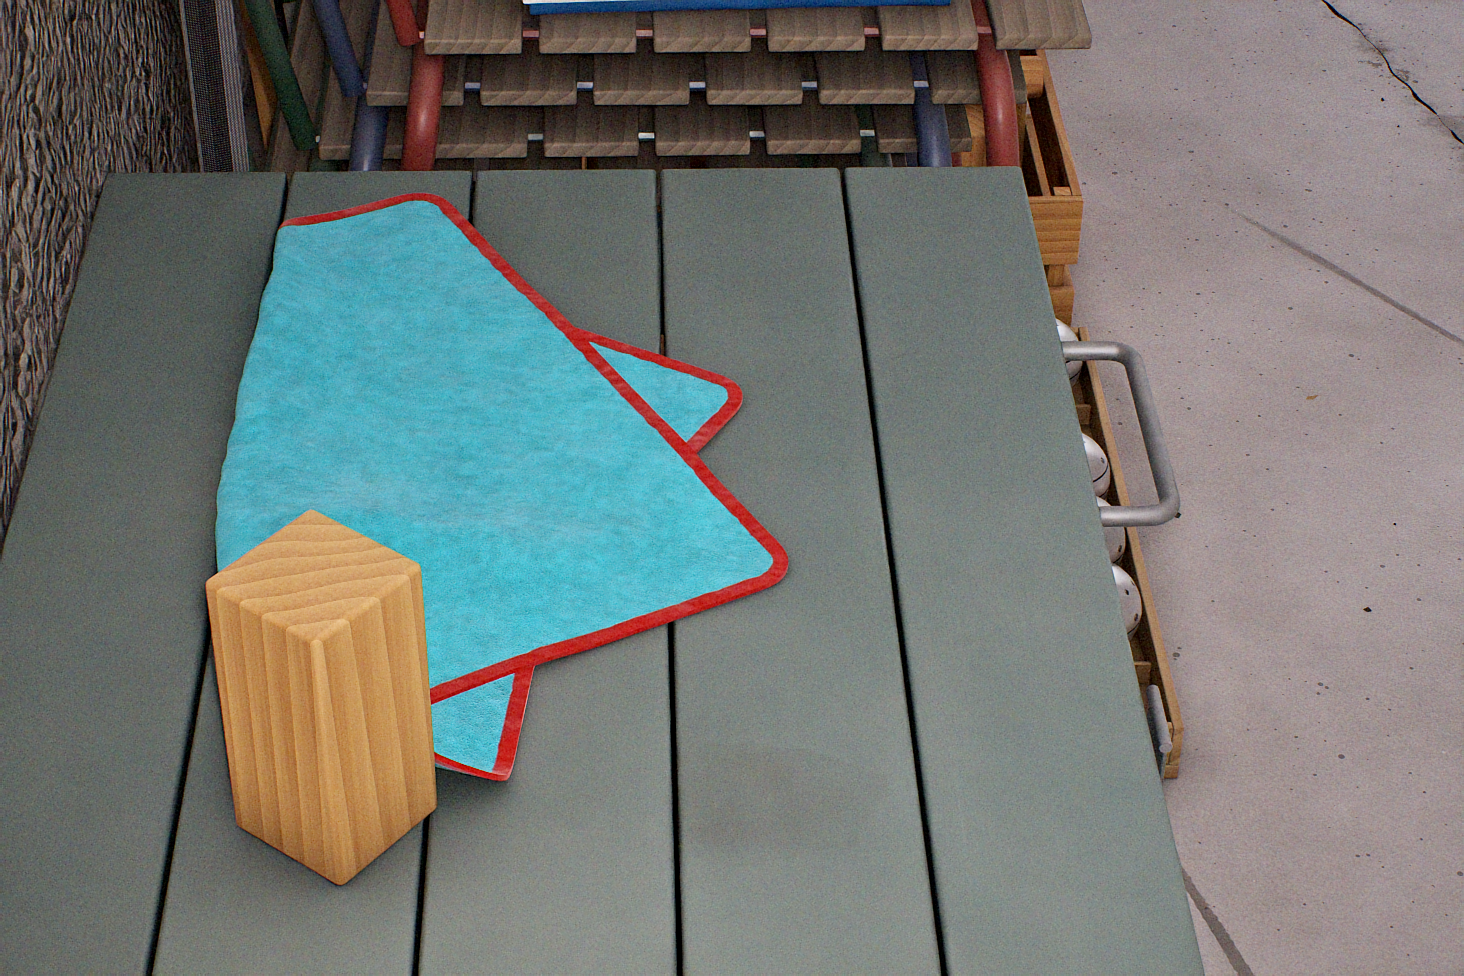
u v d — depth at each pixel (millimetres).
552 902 1125
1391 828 1945
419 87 1669
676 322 1458
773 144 1719
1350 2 2926
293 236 1501
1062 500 1341
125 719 1209
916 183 1572
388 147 1709
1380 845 1931
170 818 1162
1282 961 1844
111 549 1302
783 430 1383
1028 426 1388
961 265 1505
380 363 1415
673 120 1737
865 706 1221
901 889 1133
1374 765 1996
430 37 1670
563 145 1713
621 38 1672
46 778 1179
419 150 1670
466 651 1239
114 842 1149
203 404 1395
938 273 1498
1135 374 1435
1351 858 1921
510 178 1571
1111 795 1179
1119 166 2653
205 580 1285
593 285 1485
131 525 1316
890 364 1430
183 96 2347
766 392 1409
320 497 1312
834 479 1352
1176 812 1955
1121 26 2877
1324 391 2363
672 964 1100
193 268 1493
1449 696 2055
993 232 1532
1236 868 1912
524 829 1158
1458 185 2634
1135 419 2328
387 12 1770
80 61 1928
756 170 1581
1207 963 1842
